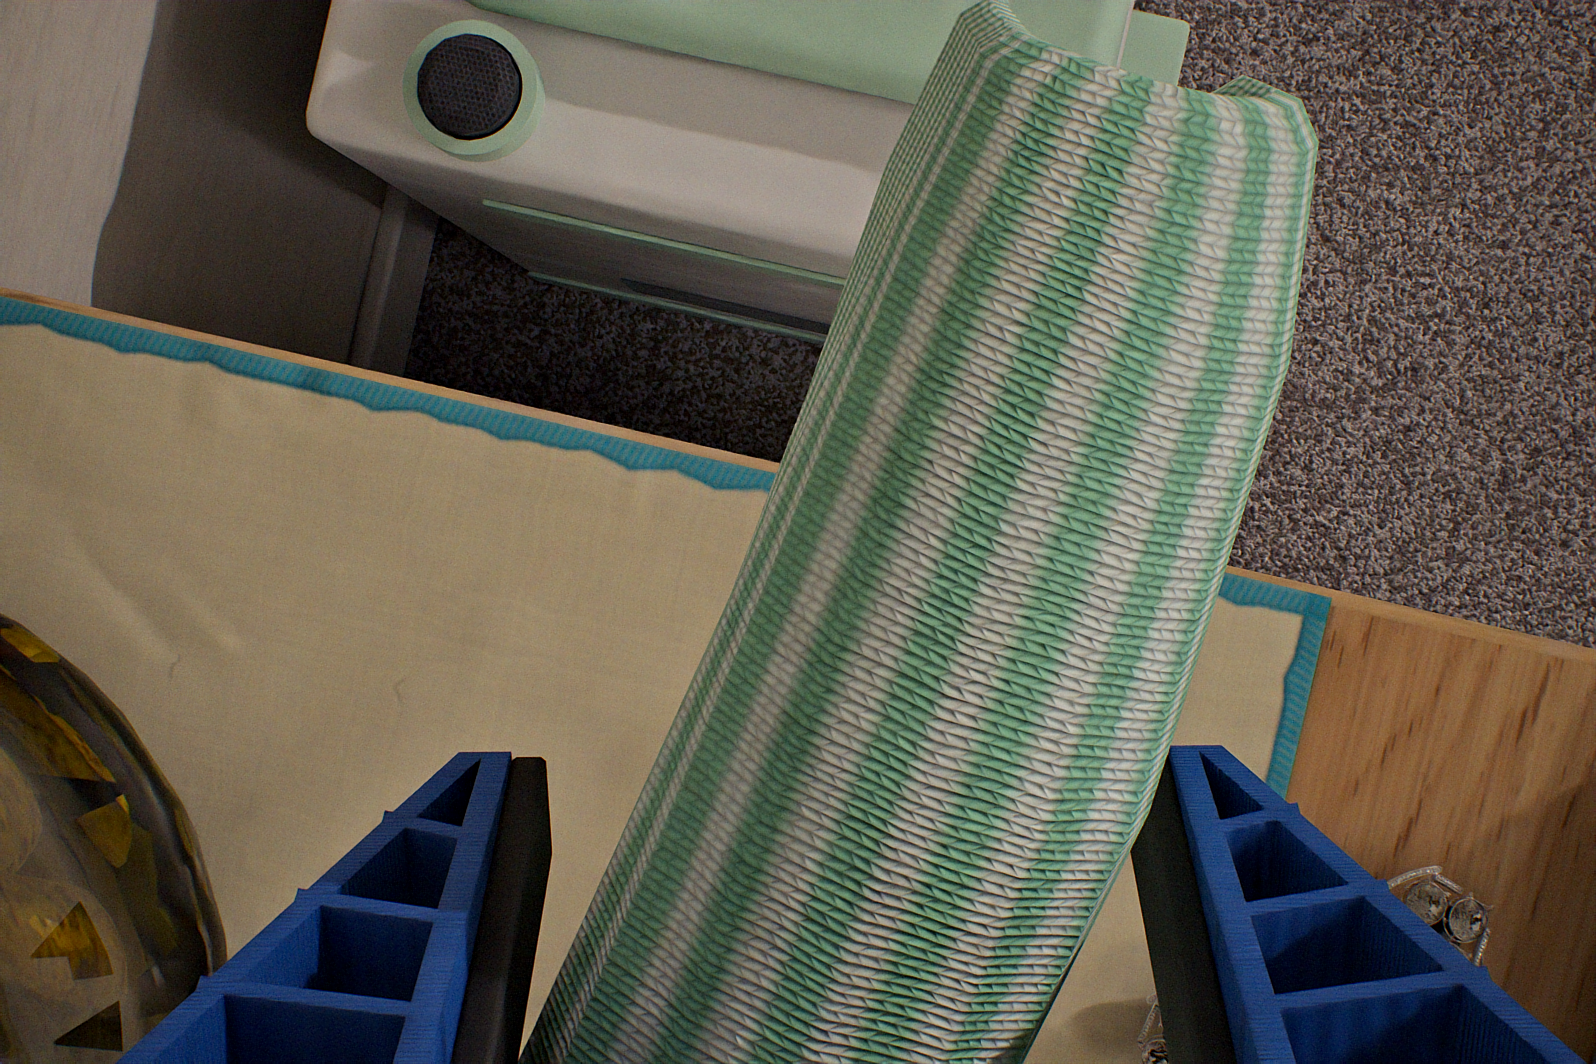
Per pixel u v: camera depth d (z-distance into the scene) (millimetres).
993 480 127
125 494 484
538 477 481
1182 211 130
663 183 831
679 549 480
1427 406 1347
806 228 830
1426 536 1348
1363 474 1349
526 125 817
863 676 126
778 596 130
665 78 831
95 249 870
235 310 1060
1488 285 1346
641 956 130
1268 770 476
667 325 1363
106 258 884
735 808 128
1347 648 476
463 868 138
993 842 126
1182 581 130
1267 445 1351
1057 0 801
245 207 1040
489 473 481
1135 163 130
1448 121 1346
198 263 993
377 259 1278
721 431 1362
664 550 480
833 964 126
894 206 169
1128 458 127
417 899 144
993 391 127
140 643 484
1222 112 133
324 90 836
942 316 129
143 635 484
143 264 926
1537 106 1344
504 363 1366
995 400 127
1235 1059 125
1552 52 1344
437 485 481
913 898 126
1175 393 128
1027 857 126
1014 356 127
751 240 851
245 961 128
